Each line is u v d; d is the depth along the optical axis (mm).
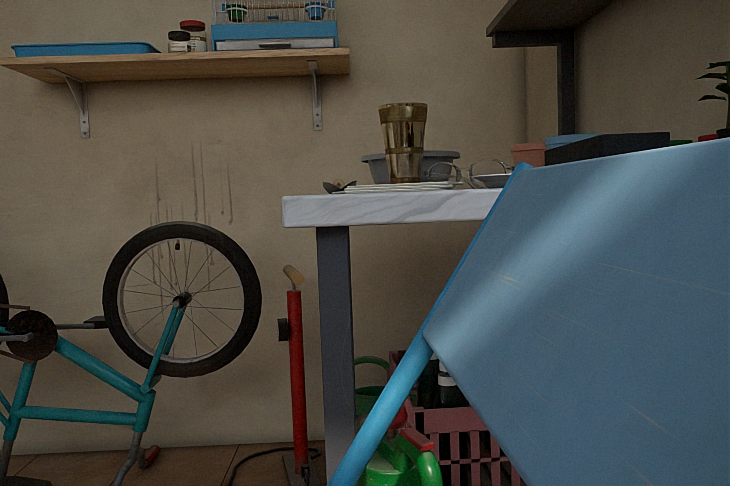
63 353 1551
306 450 1651
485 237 472
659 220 247
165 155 1834
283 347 1887
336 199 573
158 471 1729
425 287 1886
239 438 1904
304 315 1881
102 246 1848
